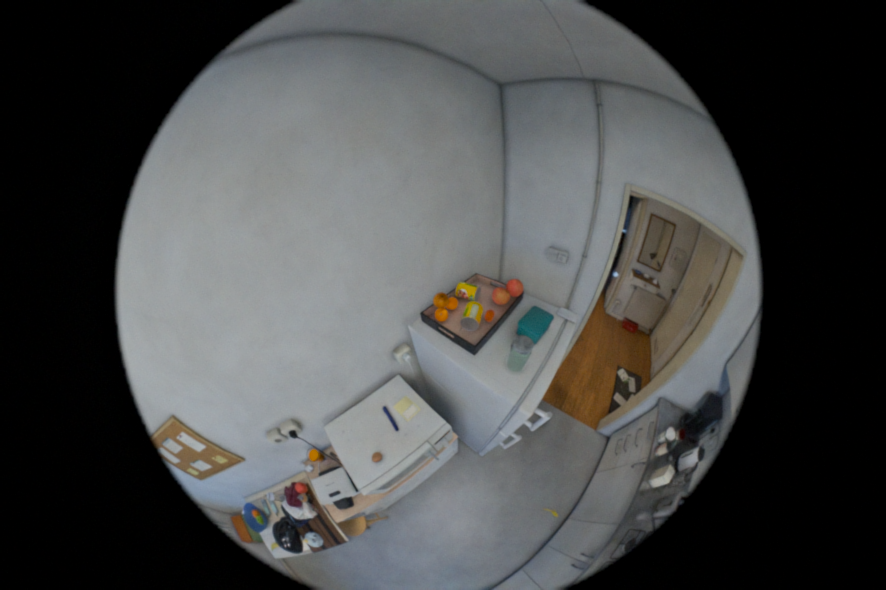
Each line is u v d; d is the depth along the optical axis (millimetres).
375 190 523
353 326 658
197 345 227
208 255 230
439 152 617
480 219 965
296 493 462
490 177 888
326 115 307
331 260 514
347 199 474
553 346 643
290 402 530
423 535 647
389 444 602
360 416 706
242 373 365
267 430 454
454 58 393
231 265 292
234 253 291
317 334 557
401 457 556
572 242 879
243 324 353
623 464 521
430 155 598
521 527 602
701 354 301
